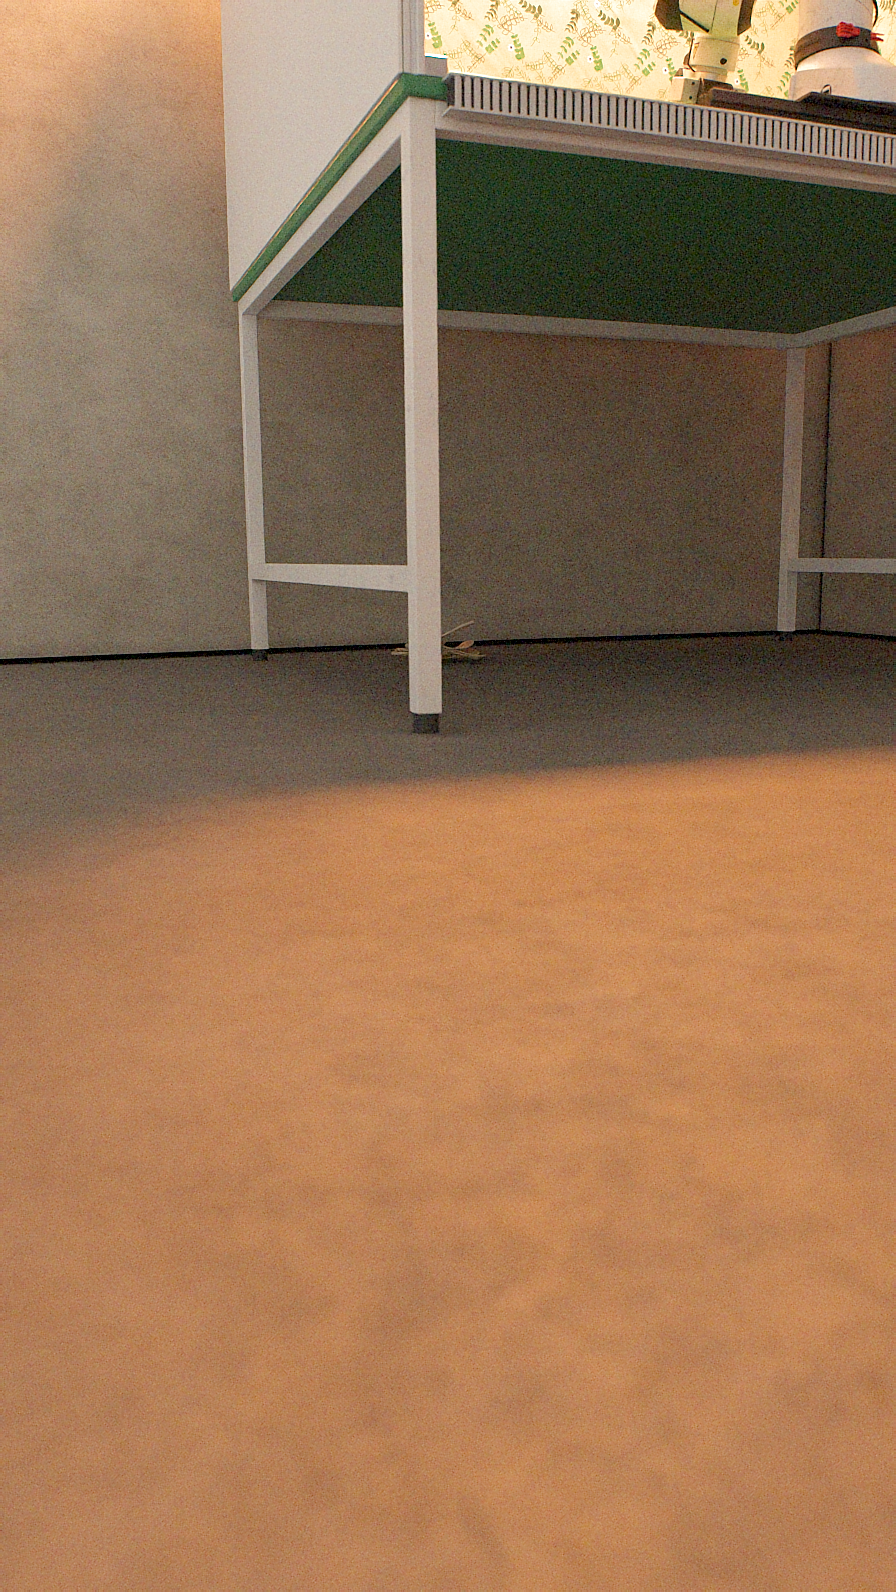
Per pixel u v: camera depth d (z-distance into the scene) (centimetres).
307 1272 40.1
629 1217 43.3
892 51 270.7
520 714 180.0
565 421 312.8
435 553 157.2
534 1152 48.1
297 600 296.7
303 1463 31.4
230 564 289.4
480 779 128.3
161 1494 30.3
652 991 65.8
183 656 292.2
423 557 156.8
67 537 275.1
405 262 151.1
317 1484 30.6
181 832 104.9
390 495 300.1
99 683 231.2
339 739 157.2
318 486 293.4
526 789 122.7
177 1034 60.4
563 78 279.8
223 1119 51.2
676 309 276.8
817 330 299.3
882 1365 34.9
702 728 164.1
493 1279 39.6
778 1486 30.3
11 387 265.1
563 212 196.9
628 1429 32.5
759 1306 37.9
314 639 300.0
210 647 291.3
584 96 148.7
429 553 156.9
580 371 311.8
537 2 274.3
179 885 87.9
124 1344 36.3
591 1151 48.1
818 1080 54.3
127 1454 31.7
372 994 65.8
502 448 308.2
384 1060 57.1
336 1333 36.8
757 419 332.7
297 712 184.8
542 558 317.6
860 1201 44.0
